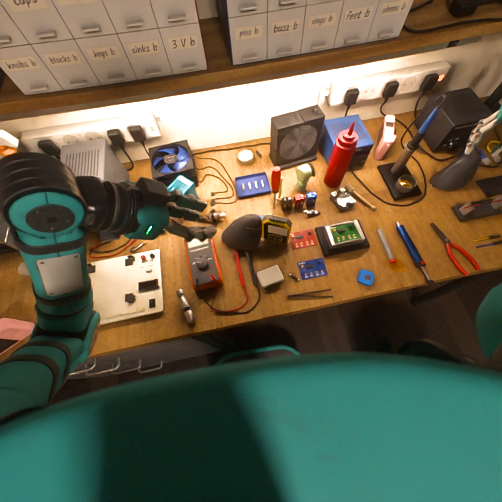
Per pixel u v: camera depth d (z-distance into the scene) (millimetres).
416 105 833
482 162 807
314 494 92
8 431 104
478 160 717
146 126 719
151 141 806
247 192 785
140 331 627
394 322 1446
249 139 878
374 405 102
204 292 663
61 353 363
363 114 882
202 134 822
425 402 102
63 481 96
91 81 468
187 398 105
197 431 100
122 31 415
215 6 550
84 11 387
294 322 1463
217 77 495
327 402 103
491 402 102
